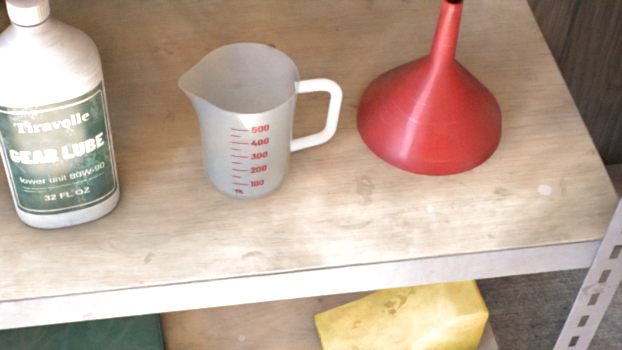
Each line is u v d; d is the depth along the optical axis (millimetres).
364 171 975
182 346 1351
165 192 954
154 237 921
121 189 955
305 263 905
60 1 1123
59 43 784
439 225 935
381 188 962
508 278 1554
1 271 894
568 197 959
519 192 962
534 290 1541
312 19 1112
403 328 1311
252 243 918
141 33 1093
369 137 988
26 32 771
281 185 962
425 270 927
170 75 1053
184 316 1380
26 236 919
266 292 919
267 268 901
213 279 897
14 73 782
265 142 887
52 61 784
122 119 1012
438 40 925
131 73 1054
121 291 887
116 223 930
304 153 988
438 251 916
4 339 1288
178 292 900
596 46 1439
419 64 961
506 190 963
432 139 959
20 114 806
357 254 913
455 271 935
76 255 907
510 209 948
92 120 836
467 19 1116
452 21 905
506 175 975
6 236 919
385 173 974
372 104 994
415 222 937
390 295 1344
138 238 920
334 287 928
